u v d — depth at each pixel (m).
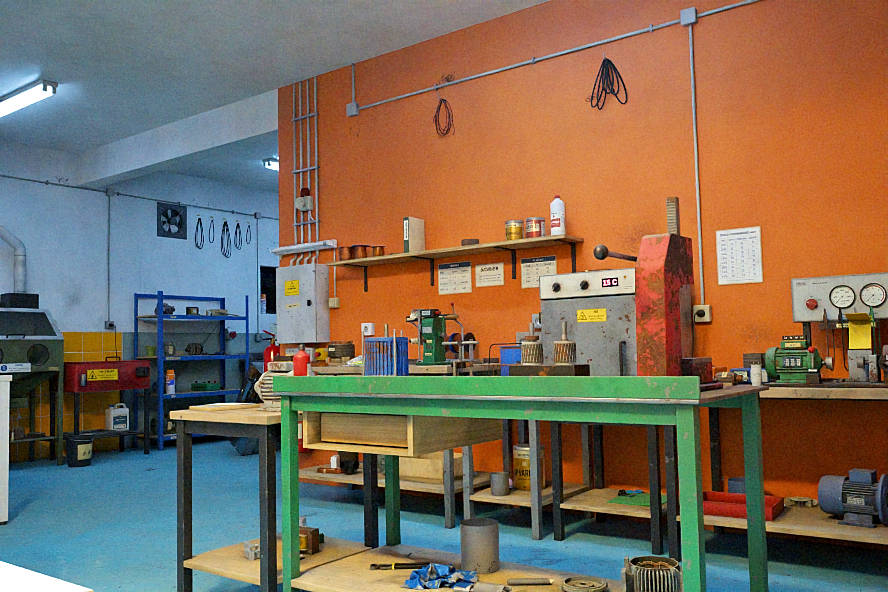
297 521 2.524
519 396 1.992
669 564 2.098
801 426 3.710
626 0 4.329
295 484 2.526
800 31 3.778
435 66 5.119
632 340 3.554
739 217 3.919
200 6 4.591
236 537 4.029
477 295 4.853
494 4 4.657
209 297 8.990
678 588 2.008
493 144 4.823
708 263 4.004
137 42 5.093
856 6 3.635
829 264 3.664
